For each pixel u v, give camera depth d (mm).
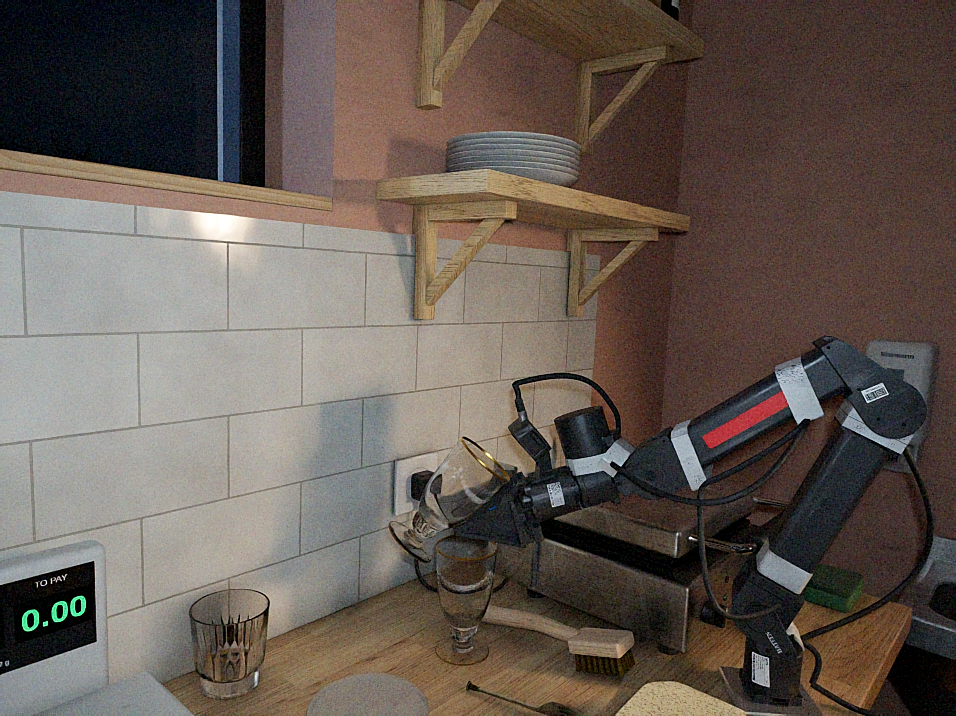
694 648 887
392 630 900
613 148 1363
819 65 1385
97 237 661
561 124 1223
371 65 893
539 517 805
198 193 739
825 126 1385
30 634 575
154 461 728
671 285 1628
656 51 1133
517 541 786
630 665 803
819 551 723
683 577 852
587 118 1229
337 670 804
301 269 838
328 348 882
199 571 782
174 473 746
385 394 966
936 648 1041
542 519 810
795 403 714
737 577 801
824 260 1402
